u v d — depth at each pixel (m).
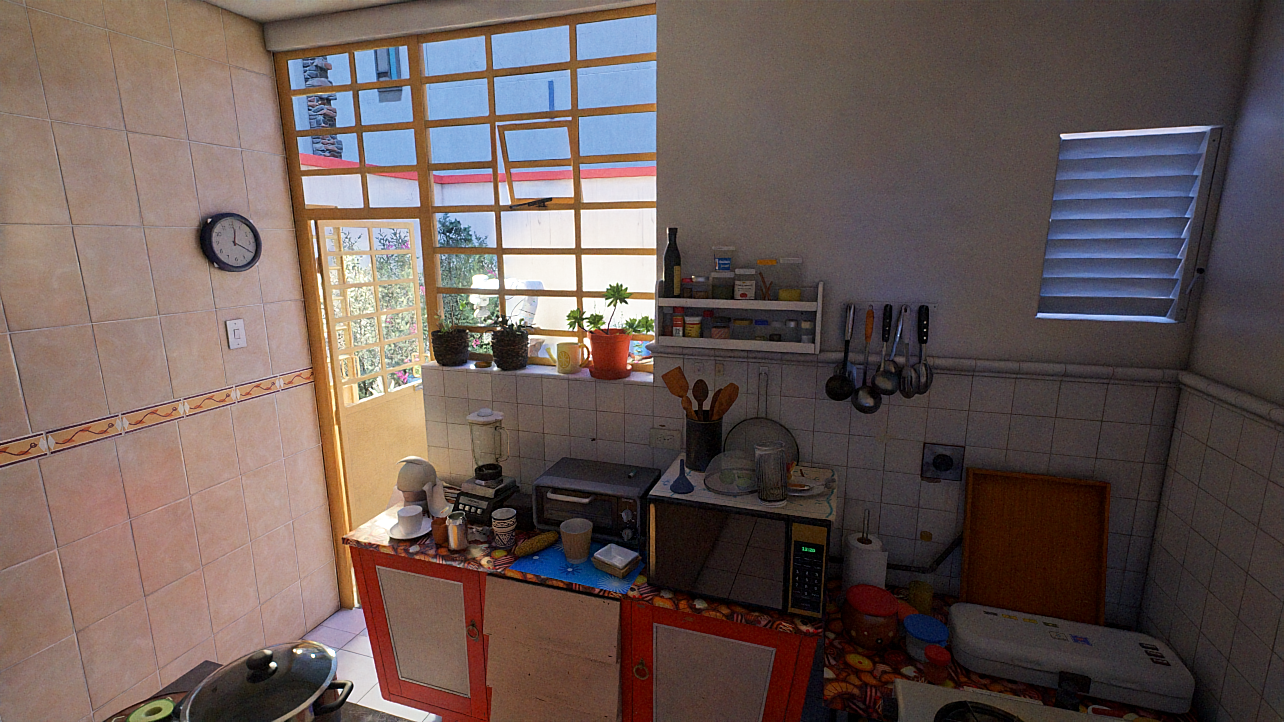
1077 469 1.694
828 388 1.771
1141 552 1.685
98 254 1.919
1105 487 1.650
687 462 1.817
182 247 2.159
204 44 2.194
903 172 1.693
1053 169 1.581
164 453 2.143
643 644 1.715
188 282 2.185
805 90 1.733
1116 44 1.491
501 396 2.269
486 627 1.836
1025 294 1.657
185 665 2.264
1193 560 1.487
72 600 1.912
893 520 1.887
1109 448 1.659
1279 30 1.326
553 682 1.804
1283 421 1.197
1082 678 1.422
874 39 1.653
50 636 1.865
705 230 1.904
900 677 1.515
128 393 2.023
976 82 1.597
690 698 1.705
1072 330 1.638
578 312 2.150
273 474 2.566
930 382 1.739
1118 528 1.691
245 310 2.401
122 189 1.972
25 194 1.744
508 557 1.864
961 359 1.723
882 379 1.711
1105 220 1.577
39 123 1.766
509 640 1.853
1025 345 1.681
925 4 1.600
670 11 1.809
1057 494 1.704
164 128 2.082
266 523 2.550
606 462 2.117
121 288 1.985
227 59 2.278
